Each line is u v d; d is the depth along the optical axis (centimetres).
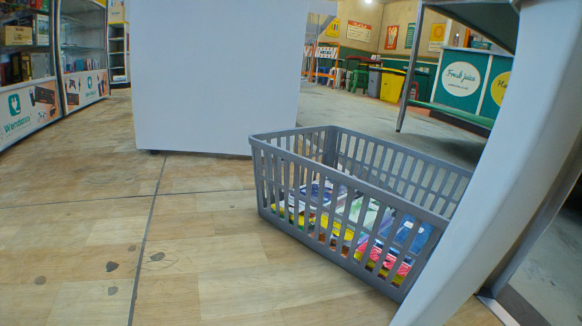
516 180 13.5
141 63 70.4
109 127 118.6
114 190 61.7
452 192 51.0
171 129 81.4
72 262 38.3
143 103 76.9
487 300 39.0
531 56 12.4
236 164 83.1
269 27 65.6
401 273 39.5
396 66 646.1
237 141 83.2
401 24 593.8
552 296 39.5
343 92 450.9
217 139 83.0
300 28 65.6
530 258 51.3
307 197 44.5
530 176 12.9
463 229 18.8
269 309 36.3
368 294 40.1
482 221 16.3
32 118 102.5
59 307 30.2
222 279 40.4
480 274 17.6
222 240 49.0
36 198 54.4
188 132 81.9
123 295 34.7
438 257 22.0
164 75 72.5
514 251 36.4
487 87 218.3
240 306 36.2
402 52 614.8
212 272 41.4
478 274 17.6
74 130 113.5
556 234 64.0
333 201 40.6
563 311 35.5
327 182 65.8
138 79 72.9
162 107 77.7
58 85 124.3
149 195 61.1
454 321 35.5
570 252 54.9
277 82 73.7
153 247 44.9
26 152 83.8
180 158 84.4
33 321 27.0
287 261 45.6
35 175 65.8
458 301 19.5
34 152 83.9
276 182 48.9
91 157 81.0
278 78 73.1
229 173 76.4
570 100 9.7
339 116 189.3
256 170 51.9
